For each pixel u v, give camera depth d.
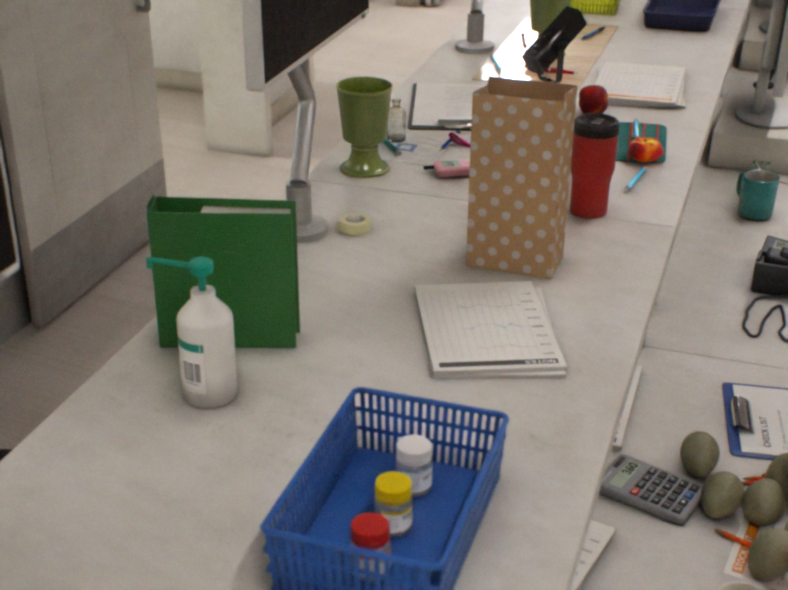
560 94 1.964
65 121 3.968
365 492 1.490
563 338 1.837
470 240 2.032
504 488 1.504
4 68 3.632
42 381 3.739
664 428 2.076
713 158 3.127
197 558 1.388
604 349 1.808
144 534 1.425
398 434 1.549
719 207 2.909
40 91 3.818
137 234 4.519
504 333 1.825
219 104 5.376
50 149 3.910
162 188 4.651
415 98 2.823
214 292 1.615
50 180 3.935
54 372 3.785
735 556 1.787
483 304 1.907
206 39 5.257
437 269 2.044
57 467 1.543
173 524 1.441
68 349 3.910
